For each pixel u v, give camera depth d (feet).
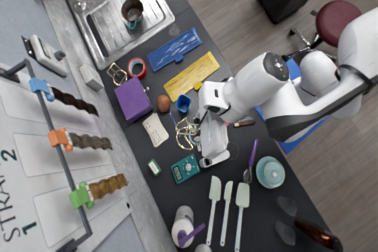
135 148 3.390
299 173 5.923
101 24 3.951
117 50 3.801
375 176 5.795
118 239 1.722
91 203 1.196
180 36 3.751
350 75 1.497
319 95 2.634
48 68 2.039
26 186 1.046
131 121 3.353
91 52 3.806
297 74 3.832
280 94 1.630
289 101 1.599
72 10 4.033
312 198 5.764
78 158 1.640
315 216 3.017
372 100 6.246
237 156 3.266
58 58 2.115
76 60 2.916
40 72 1.853
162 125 3.445
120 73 3.692
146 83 3.622
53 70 2.070
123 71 3.550
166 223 3.117
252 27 7.006
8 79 1.313
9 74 1.308
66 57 2.591
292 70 3.854
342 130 6.108
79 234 1.234
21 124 1.225
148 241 2.207
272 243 2.975
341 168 5.887
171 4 3.937
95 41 3.857
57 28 2.806
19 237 0.891
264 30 6.956
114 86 3.646
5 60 1.473
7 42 1.604
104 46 3.829
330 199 5.732
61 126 1.632
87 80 2.788
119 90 3.285
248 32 6.975
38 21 2.377
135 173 2.950
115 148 2.673
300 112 1.562
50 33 2.548
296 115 1.550
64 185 1.321
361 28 1.498
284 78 1.439
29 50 1.838
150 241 2.257
